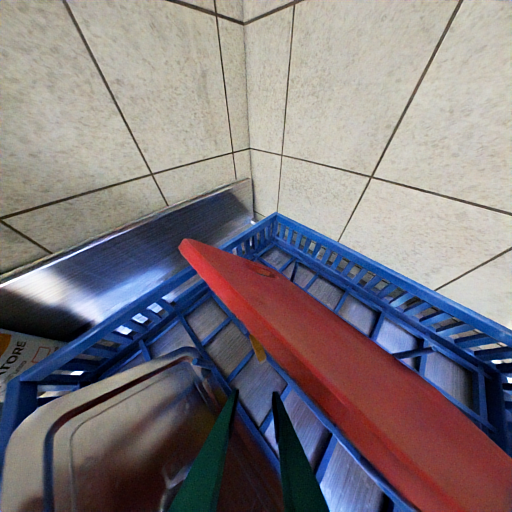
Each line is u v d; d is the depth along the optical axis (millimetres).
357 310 303
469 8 121
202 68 238
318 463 166
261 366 241
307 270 376
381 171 229
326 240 312
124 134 215
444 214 203
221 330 281
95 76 171
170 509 50
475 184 171
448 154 173
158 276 360
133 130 219
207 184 358
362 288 312
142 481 111
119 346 241
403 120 184
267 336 74
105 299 293
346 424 53
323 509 53
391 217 252
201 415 172
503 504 51
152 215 293
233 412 101
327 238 313
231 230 472
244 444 167
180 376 197
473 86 139
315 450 178
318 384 60
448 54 139
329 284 347
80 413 123
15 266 199
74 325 274
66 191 201
